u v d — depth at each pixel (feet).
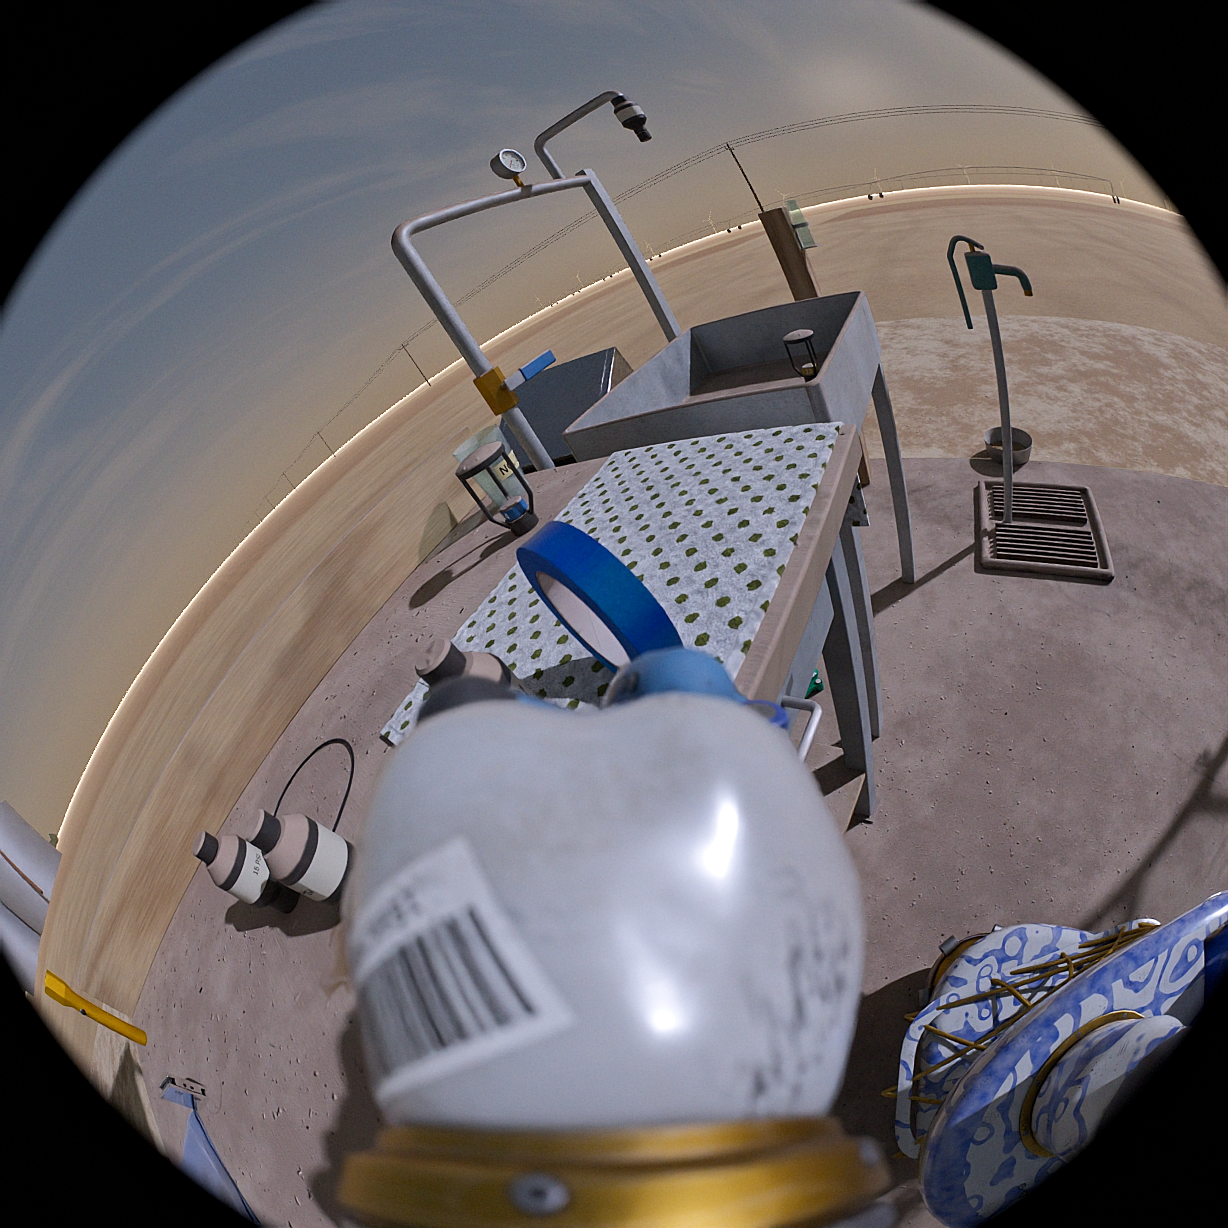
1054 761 2.541
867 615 2.684
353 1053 0.639
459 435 2.443
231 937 1.048
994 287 2.460
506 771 0.166
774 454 1.462
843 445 1.344
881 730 3.577
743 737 0.187
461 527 2.446
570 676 1.172
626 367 5.631
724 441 1.679
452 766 0.170
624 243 3.078
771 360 3.582
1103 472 3.717
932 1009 1.482
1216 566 2.058
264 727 1.796
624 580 0.771
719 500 1.408
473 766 0.168
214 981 0.919
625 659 1.011
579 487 2.032
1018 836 2.392
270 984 0.849
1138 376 4.117
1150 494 3.085
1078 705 2.651
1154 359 4.031
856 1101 1.701
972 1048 1.178
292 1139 0.443
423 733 0.193
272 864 0.761
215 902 1.226
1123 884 1.592
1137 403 3.867
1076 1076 0.339
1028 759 2.694
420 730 0.196
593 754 0.179
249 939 1.010
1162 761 1.848
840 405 1.994
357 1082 0.579
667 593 1.219
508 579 1.699
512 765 0.169
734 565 1.172
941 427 5.897
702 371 3.892
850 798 2.604
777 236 3.829
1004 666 3.291
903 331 9.111
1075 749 2.473
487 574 1.851
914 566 4.338
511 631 1.444
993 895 2.238
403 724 1.375
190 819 1.473
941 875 2.563
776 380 3.239
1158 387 3.688
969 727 3.163
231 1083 0.582
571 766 0.172
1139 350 4.419
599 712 0.212
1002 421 3.407
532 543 0.842
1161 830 1.572
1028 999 1.202
